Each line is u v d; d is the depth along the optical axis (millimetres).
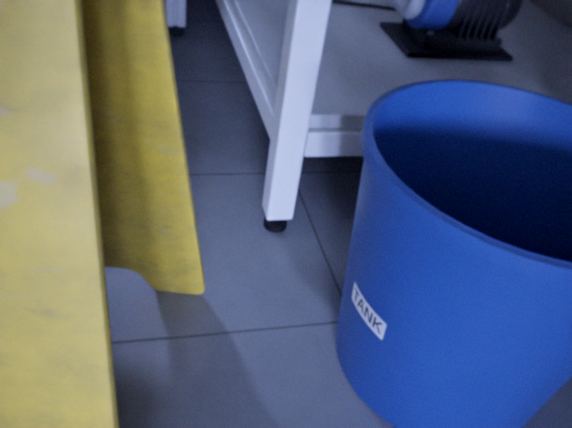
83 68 224
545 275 371
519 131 591
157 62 385
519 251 370
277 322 642
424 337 464
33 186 242
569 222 594
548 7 1163
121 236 563
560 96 808
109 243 574
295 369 597
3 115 228
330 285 700
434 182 632
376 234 463
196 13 1307
